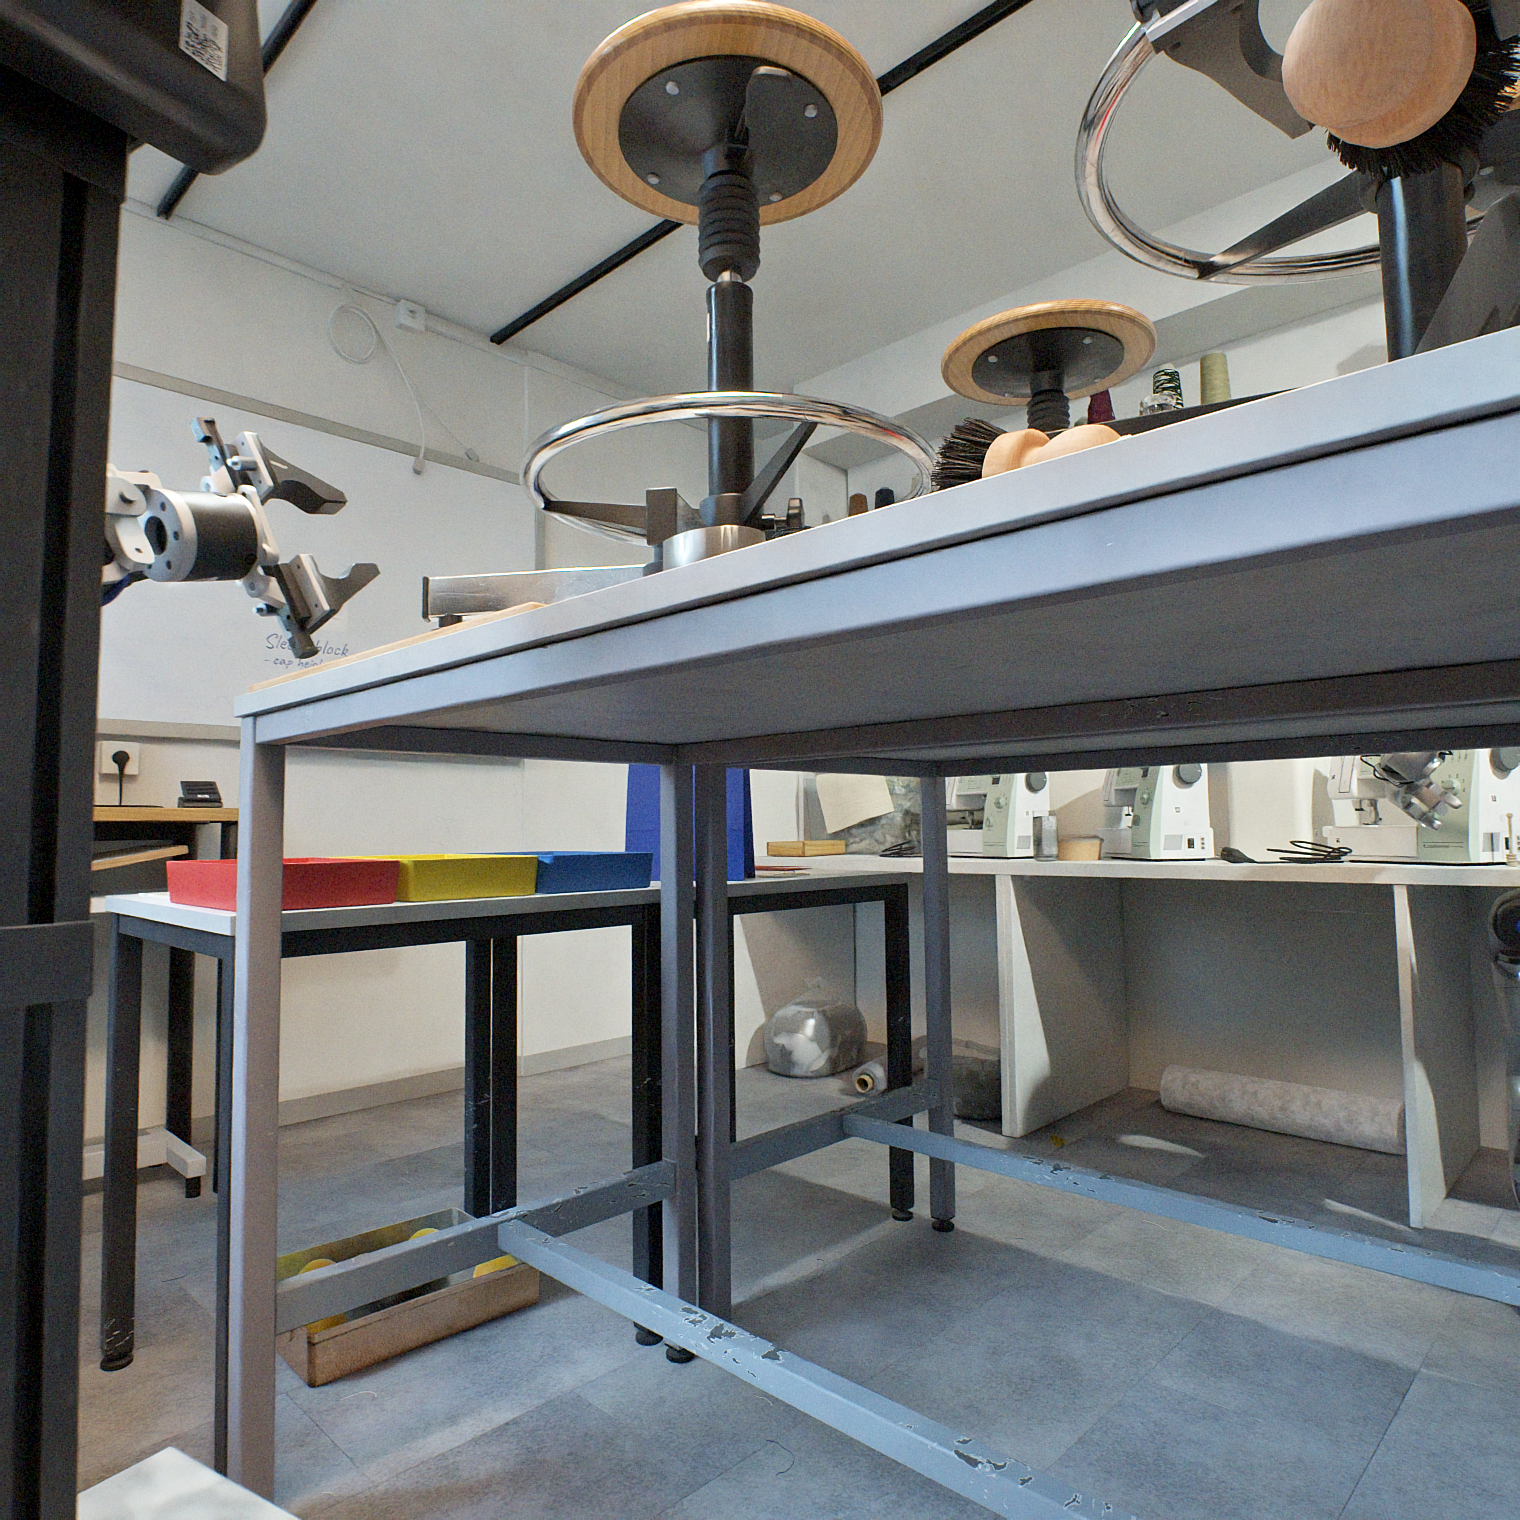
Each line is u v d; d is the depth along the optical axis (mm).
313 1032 2911
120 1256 1541
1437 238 637
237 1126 1124
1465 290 471
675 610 630
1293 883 2829
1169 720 1055
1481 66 388
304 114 2377
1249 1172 2358
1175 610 646
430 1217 1953
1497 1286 1138
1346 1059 2733
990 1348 1578
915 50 2207
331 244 2914
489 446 3457
